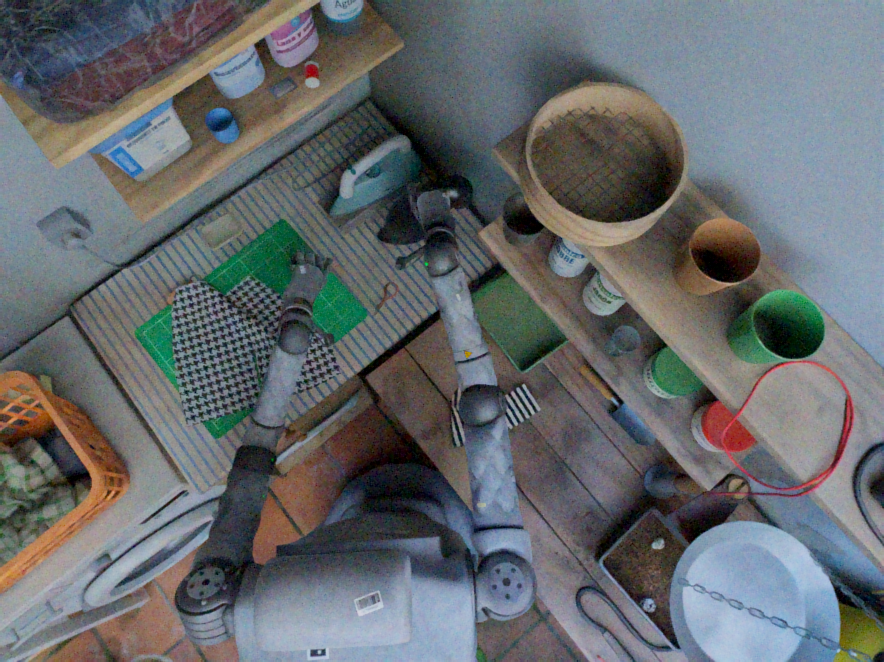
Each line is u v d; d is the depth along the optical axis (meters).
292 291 1.220
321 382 1.391
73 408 1.344
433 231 1.128
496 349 1.437
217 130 1.107
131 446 1.382
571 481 1.358
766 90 0.602
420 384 1.414
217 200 1.537
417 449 2.217
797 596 0.958
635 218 0.766
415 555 0.978
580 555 1.318
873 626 0.991
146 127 0.955
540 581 1.303
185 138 1.064
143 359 1.405
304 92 1.134
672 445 0.977
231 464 1.218
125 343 1.415
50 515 1.250
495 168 1.273
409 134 1.587
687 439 0.980
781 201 0.681
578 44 0.793
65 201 1.203
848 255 0.652
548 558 1.315
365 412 2.251
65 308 1.473
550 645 2.049
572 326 1.028
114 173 1.087
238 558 0.998
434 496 1.995
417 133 1.531
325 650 0.867
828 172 0.605
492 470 1.019
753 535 0.968
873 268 0.636
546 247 1.066
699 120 0.703
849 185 0.595
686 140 0.743
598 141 0.774
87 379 1.422
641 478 1.361
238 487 1.125
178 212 1.470
